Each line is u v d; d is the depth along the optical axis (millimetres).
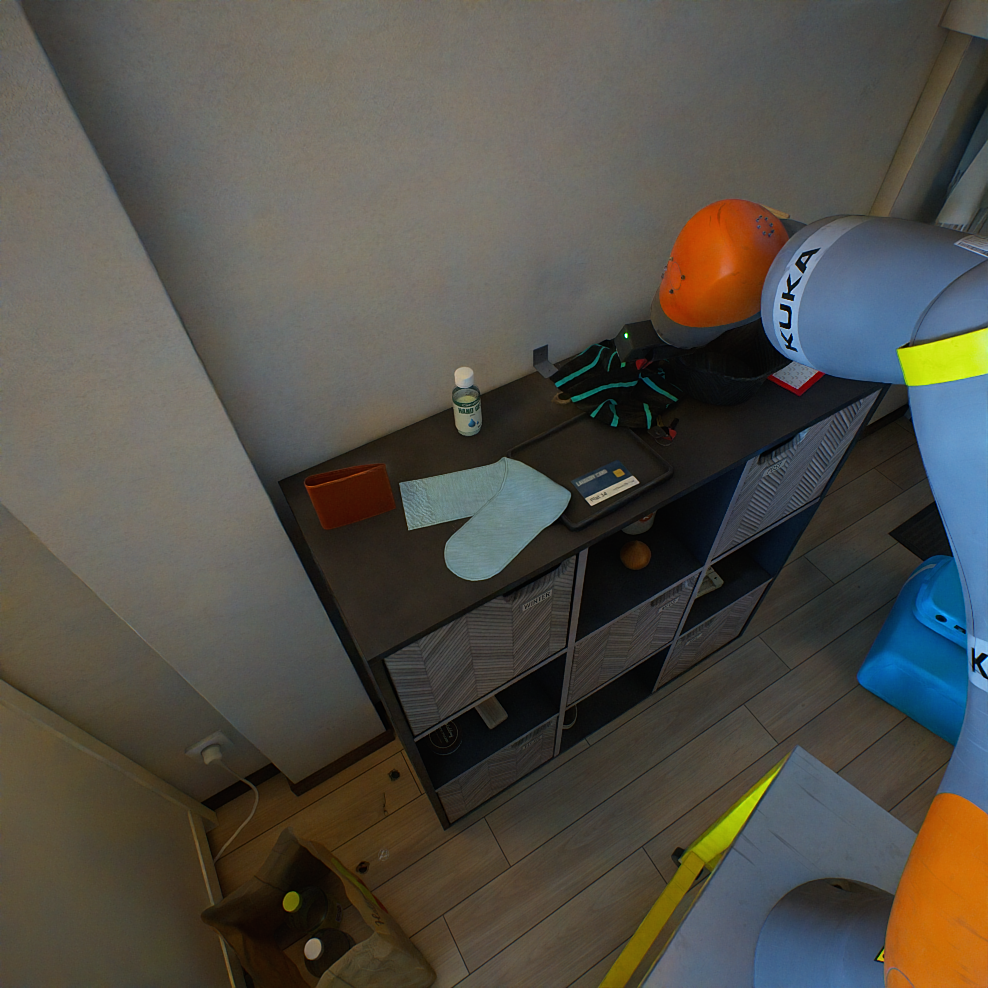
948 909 384
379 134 705
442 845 1502
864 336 504
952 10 1033
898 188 1259
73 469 694
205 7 556
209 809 1528
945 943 379
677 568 1197
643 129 888
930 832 421
